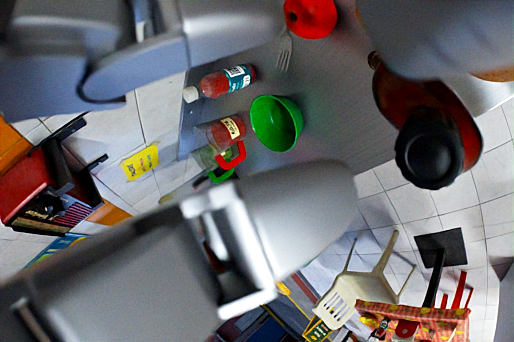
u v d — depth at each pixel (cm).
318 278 275.9
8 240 24.6
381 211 132.4
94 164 42.7
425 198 97.5
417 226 110.5
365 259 172.8
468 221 73.9
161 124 54.9
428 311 51.5
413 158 6.1
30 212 19.4
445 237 91.9
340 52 22.8
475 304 73.1
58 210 25.1
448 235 89.4
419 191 99.5
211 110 57.9
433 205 94.1
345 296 138.5
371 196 133.9
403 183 107.3
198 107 59.0
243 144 51.1
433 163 5.3
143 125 48.2
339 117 29.3
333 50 23.4
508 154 40.7
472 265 75.4
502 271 50.2
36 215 21.5
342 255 199.5
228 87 33.5
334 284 138.2
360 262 181.2
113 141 43.2
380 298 115.7
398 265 140.2
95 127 33.7
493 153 49.3
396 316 65.6
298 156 41.7
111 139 41.9
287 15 19.5
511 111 32.3
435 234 98.6
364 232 157.2
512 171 40.3
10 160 16.9
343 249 192.8
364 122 26.4
